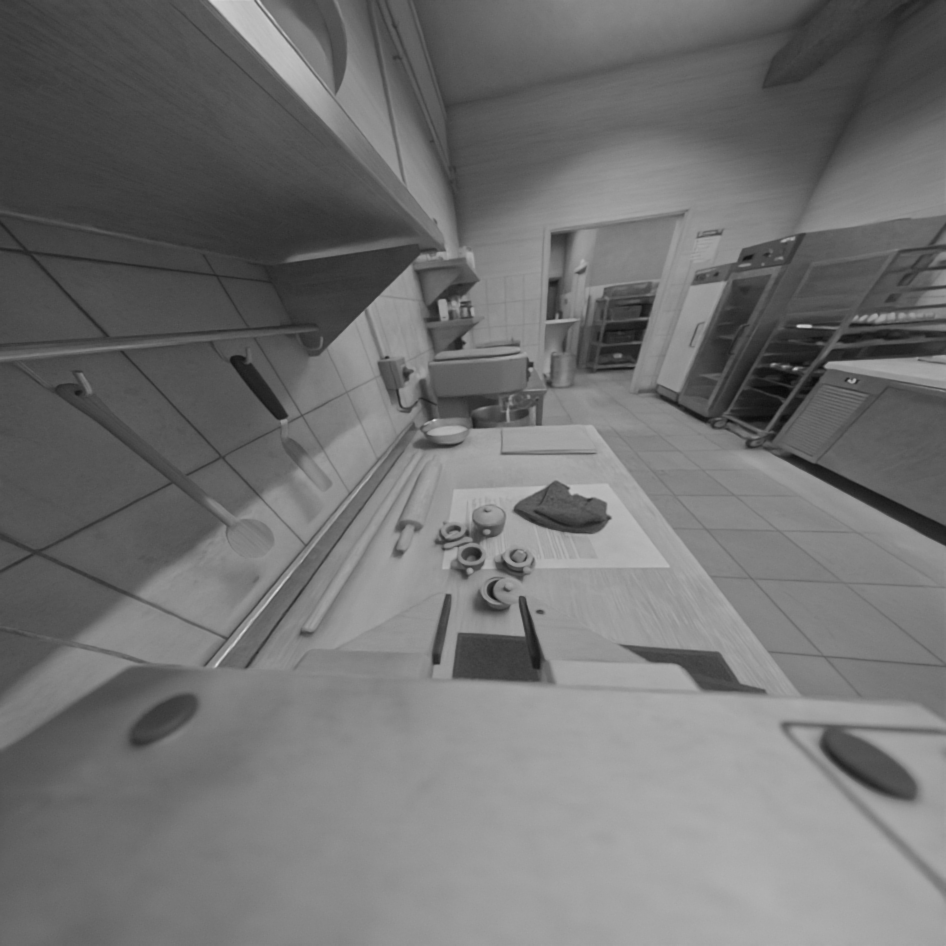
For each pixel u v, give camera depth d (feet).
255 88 0.478
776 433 6.773
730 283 7.301
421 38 5.183
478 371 3.999
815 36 5.455
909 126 5.777
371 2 3.090
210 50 0.408
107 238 0.992
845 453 5.194
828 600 3.579
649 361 11.044
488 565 1.776
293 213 0.995
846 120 6.765
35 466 0.825
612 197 8.083
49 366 0.856
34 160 0.598
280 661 1.371
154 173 0.684
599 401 11.550
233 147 0.620
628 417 9.708
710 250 8.623
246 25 0.386
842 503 5.092
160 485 1.118
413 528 2.037
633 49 6.174
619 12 5.348
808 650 3.115
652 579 1.586
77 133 0.536
